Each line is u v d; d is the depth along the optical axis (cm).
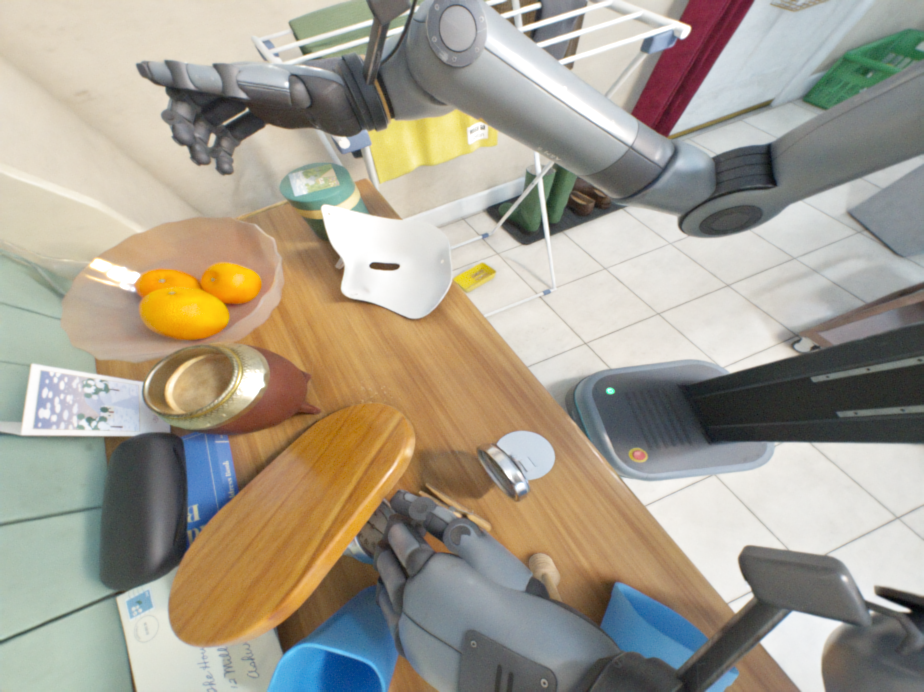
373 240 38.3
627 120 27.5
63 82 71.5
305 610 26.0
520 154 141.7
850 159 25.9
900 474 98.0
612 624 21.6
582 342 126.5
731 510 97.9
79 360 36.9
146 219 75.4
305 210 37.5
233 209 113.9
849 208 143.0
